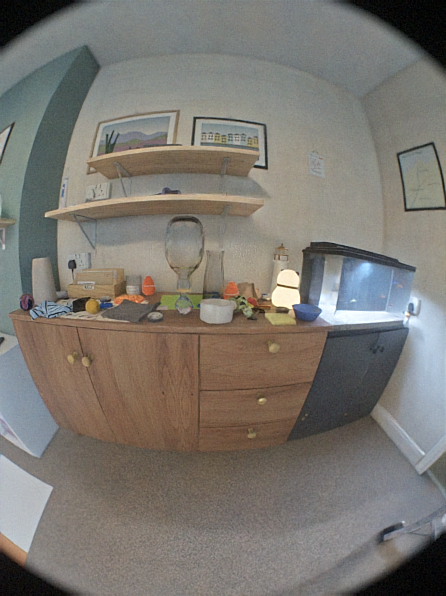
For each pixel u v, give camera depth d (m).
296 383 0.580
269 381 0.567
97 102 0.560
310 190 0.806
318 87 0.569
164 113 0.643
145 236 0.834
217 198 0.574
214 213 0.794
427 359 0.524
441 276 0.464
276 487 0.541
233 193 0.803
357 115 0.624
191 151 0.549
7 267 0.525
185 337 0.507
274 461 0.698
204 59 0.503
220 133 0.701
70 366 0.519
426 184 0.423
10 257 0.516
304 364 0.560
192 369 0.536
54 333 0.484
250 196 0.810
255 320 0.556
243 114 0.672
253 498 0.498
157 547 0.231
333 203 0.827
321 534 0.226
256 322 0.540
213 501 0.492
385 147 0.613
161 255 0.863
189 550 0.237
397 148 0.518
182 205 0.651
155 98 0.607
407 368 0.660
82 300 0.645
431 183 0.384
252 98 0.634
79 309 0.555
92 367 0.522
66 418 0.597
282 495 0.491
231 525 0.366
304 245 0.885
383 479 0.361
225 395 0.571
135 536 0.261
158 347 0.511
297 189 0.805
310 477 0.556
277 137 0.718
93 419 0.594
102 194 0.728
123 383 0.542
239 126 0.691
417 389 0.543
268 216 0.840
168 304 0.686
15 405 0.440
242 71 0.553
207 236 0.853
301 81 0.562
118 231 0.817
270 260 0.898
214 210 0.732
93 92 0.519
